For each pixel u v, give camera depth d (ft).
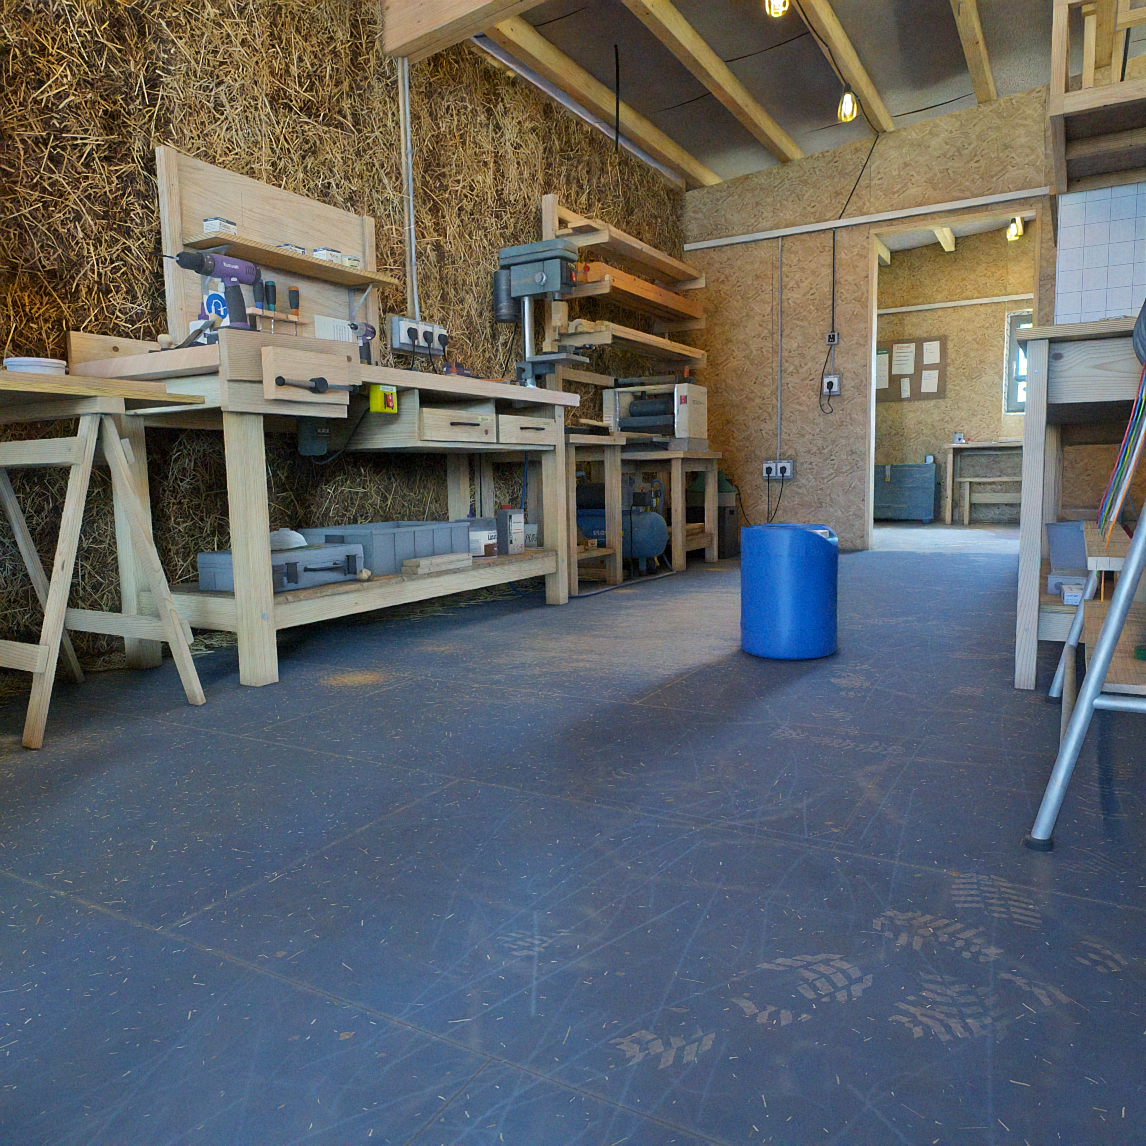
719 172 20.357
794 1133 2.356
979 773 5.087
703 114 17.083
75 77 8.184
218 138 9.438
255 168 9.864
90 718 6.697
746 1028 2.804
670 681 7.490
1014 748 5.523
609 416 16.706
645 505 14.985
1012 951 3.216
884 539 21.979
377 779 5.202
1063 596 7.139
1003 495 26.537
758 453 20.127
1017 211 17.033
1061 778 3.986
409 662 8.489
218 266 7.473
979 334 27.903
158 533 8.974
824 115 17.700
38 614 8.067
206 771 5.411
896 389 29.266
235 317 7.685
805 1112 2.432
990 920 3.439
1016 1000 2.921
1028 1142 2.307
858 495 19.121
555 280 13.059
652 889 3.754
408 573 9.488
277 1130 2.407
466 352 13.512
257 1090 2.566
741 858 4.036
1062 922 3.412
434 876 3.920
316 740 6.007
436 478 12.770
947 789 4.845
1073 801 4.634
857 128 18.547
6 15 7.597
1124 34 15.738
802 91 16.540
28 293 7.862
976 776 5.039
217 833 4.452
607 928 3.440
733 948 3.276
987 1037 2.735
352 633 10.155
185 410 7.840
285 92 10.376
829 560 8.173
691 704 6.733
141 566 8.386
